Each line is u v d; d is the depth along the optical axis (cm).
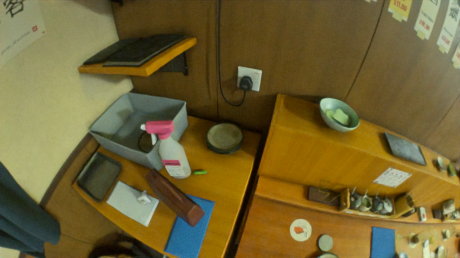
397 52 31.5
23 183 24.4
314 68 48.4
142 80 75.3
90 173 54.9
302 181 65.7
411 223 51.7
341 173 54.5
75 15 30.8
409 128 46.6
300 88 55.7
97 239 66.2
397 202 51.1
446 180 33.8
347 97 51.0
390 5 22.7
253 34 46.4
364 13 28.9
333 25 35.9
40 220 26.4
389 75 38.1
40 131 32.5
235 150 65.0
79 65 43.6
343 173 54.1
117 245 84.6
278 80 56.3
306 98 57.8
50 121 36.7
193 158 64.9
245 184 58.9
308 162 55.7
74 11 29.3
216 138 67.3
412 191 47.3
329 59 44.2
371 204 54.8
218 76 62.5
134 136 70.4
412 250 41.4
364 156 44.8
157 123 40.3
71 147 49.5
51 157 39.0
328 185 62.5
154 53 40.0
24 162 25.5
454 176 34.5
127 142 67.8
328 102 51.8
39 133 32.2
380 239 49.7
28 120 26.2
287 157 57.2
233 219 50.3
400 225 52.7
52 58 29.8
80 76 46.0
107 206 47.5
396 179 46.2
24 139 25.3
